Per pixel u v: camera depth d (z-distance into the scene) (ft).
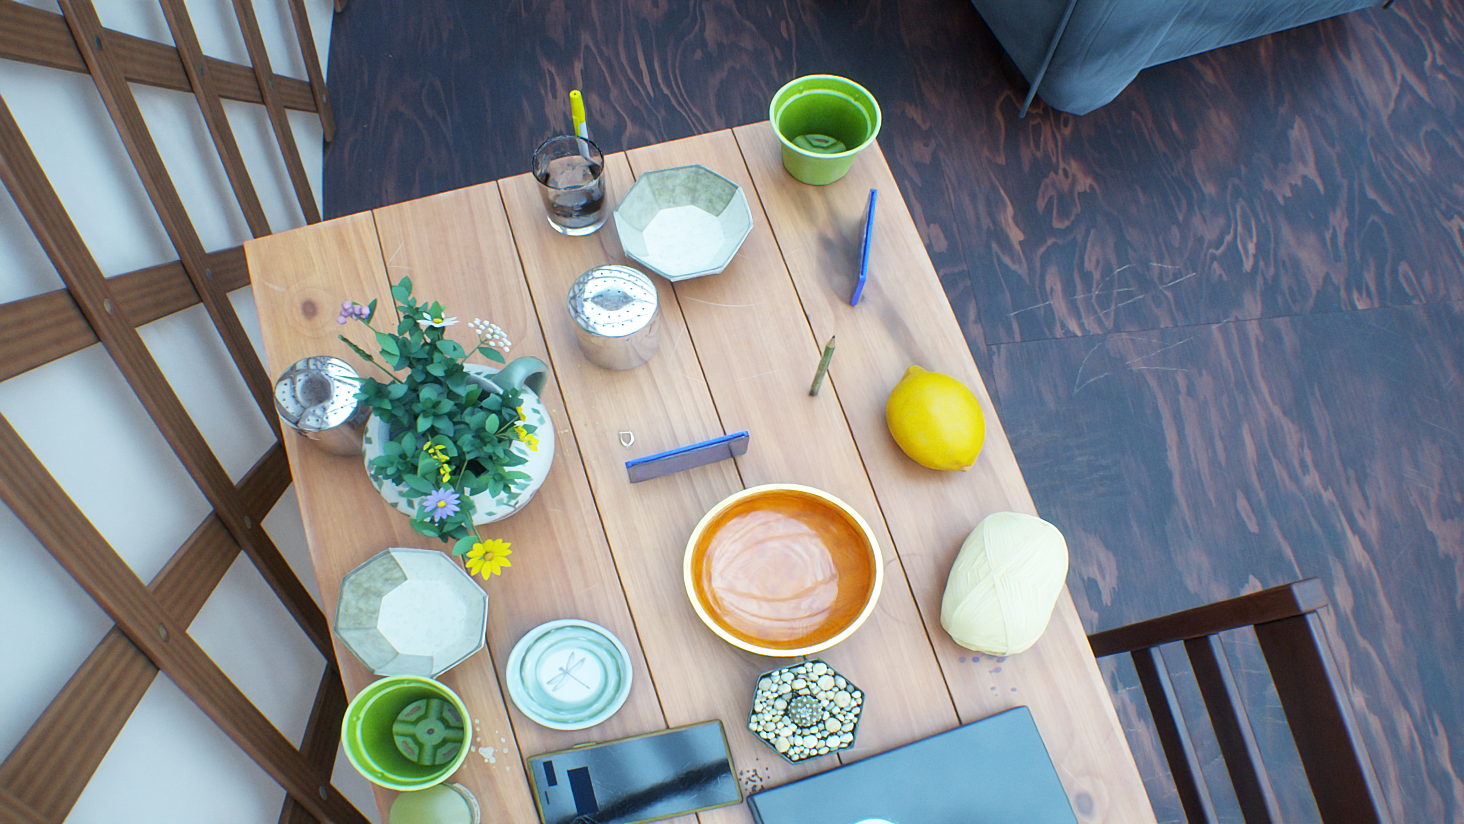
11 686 2.177
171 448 3.558
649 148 3.563
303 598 4.067
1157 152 6.451
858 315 3.399
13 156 2.613
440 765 2.952
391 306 3.394
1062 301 6.153
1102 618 5.634
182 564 3.123
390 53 6.599
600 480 3.239
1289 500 5.826
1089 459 5.884
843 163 3.370
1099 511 5.801
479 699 3.051
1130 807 2.974
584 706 3.016
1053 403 5.975
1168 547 5.746
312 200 5.740
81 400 2.975
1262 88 6.608
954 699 3.063
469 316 3.386
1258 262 6.245
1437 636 5.606
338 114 6.469
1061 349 6.068
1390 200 6.388
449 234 3.467
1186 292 6.181
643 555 3.176
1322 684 2.844
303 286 3.412
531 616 3.121
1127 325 6.115
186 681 2.780
